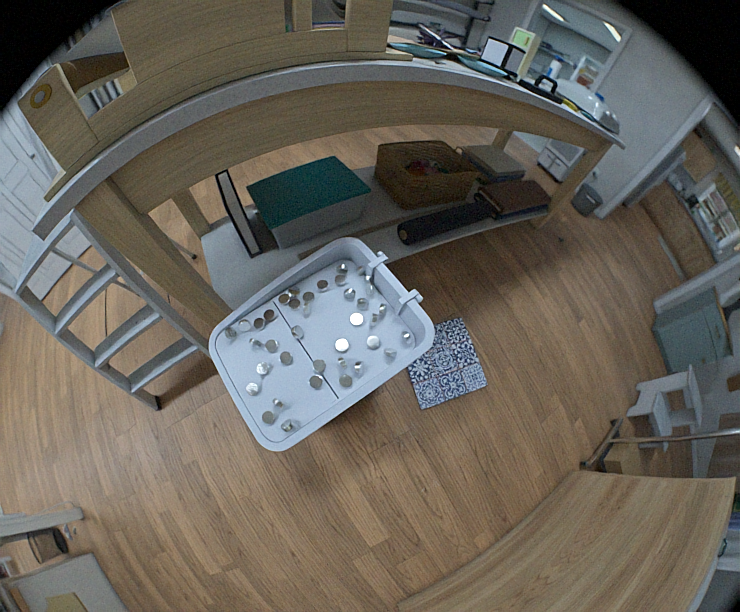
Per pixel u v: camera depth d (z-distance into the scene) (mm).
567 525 645
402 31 785
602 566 357
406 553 827
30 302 244
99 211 190
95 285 393
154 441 843
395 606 753
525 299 1148
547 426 994
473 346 1046
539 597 426
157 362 742
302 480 876
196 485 824
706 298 650
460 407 987
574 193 1583
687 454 1026
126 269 440
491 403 1001
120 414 847
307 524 833
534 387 1035
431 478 911
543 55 1453
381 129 1476
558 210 1429
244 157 311
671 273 1687
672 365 1103
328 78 186
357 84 252
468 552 836
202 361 950
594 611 236
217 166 296
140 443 831
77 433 773
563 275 1234
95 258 1038
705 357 722
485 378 1016
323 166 822
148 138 140
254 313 482
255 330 474
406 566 811
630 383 1108
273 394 448
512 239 1252
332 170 817
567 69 1370
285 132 302
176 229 1112
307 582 763
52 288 951
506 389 1021
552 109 295
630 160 837
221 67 122
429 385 990
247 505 829
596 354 1122
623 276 1362
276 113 256
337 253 503
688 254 1557
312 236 924
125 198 222
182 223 1124
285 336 475
